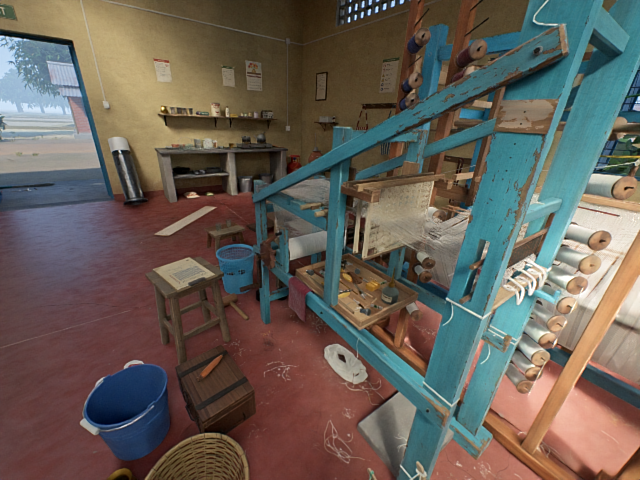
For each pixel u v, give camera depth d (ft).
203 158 16.373
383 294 4.122
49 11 11.103
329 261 3.640
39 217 11.838
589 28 1.410
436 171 4.058
